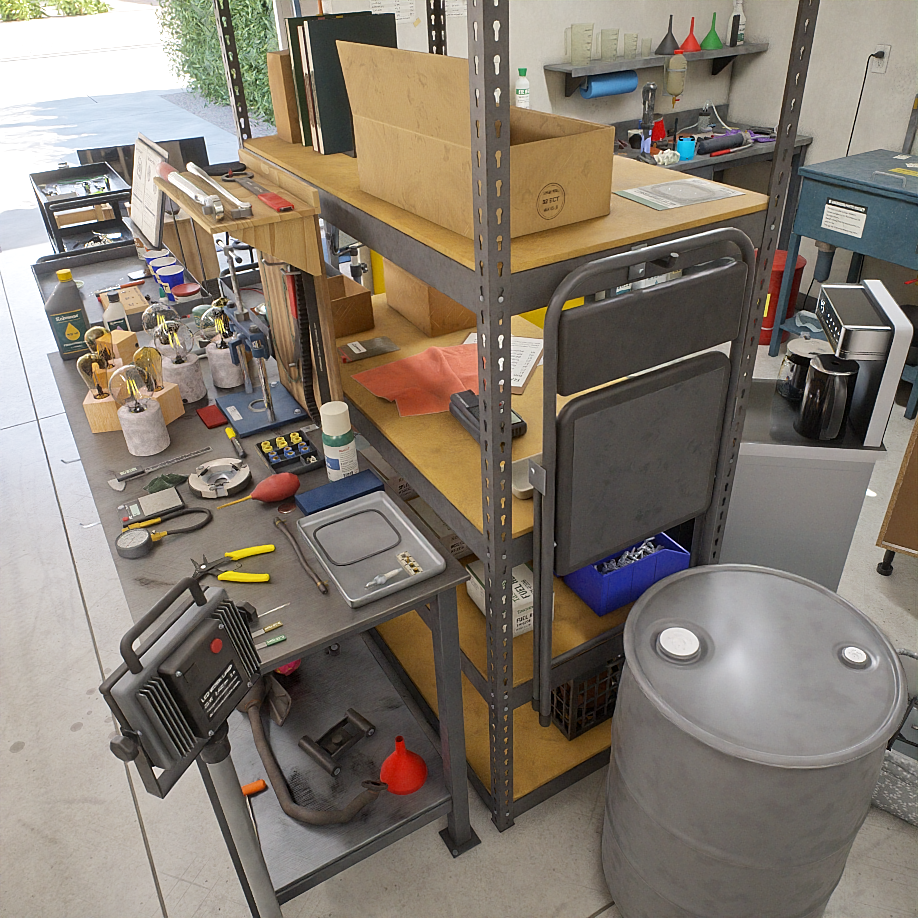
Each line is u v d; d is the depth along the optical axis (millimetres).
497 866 1826
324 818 1682
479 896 1770
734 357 1407
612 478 1374
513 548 1438
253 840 1191
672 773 1337
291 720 1956
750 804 1271
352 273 2946
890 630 2381
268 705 1968
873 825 1867
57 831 1947
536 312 3739
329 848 1672
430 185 1308
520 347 2060
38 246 6036
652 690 1322
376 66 1307
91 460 1790
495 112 1018
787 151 1320
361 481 1634
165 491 1643
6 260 5783
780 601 1487
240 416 1905
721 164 3797
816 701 1290
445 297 2106
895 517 2415
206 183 1583
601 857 1833
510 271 1147
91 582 2728
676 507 1510
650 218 1309
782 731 1245
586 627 1767
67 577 2756
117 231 4632
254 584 1413
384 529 1526
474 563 1829
